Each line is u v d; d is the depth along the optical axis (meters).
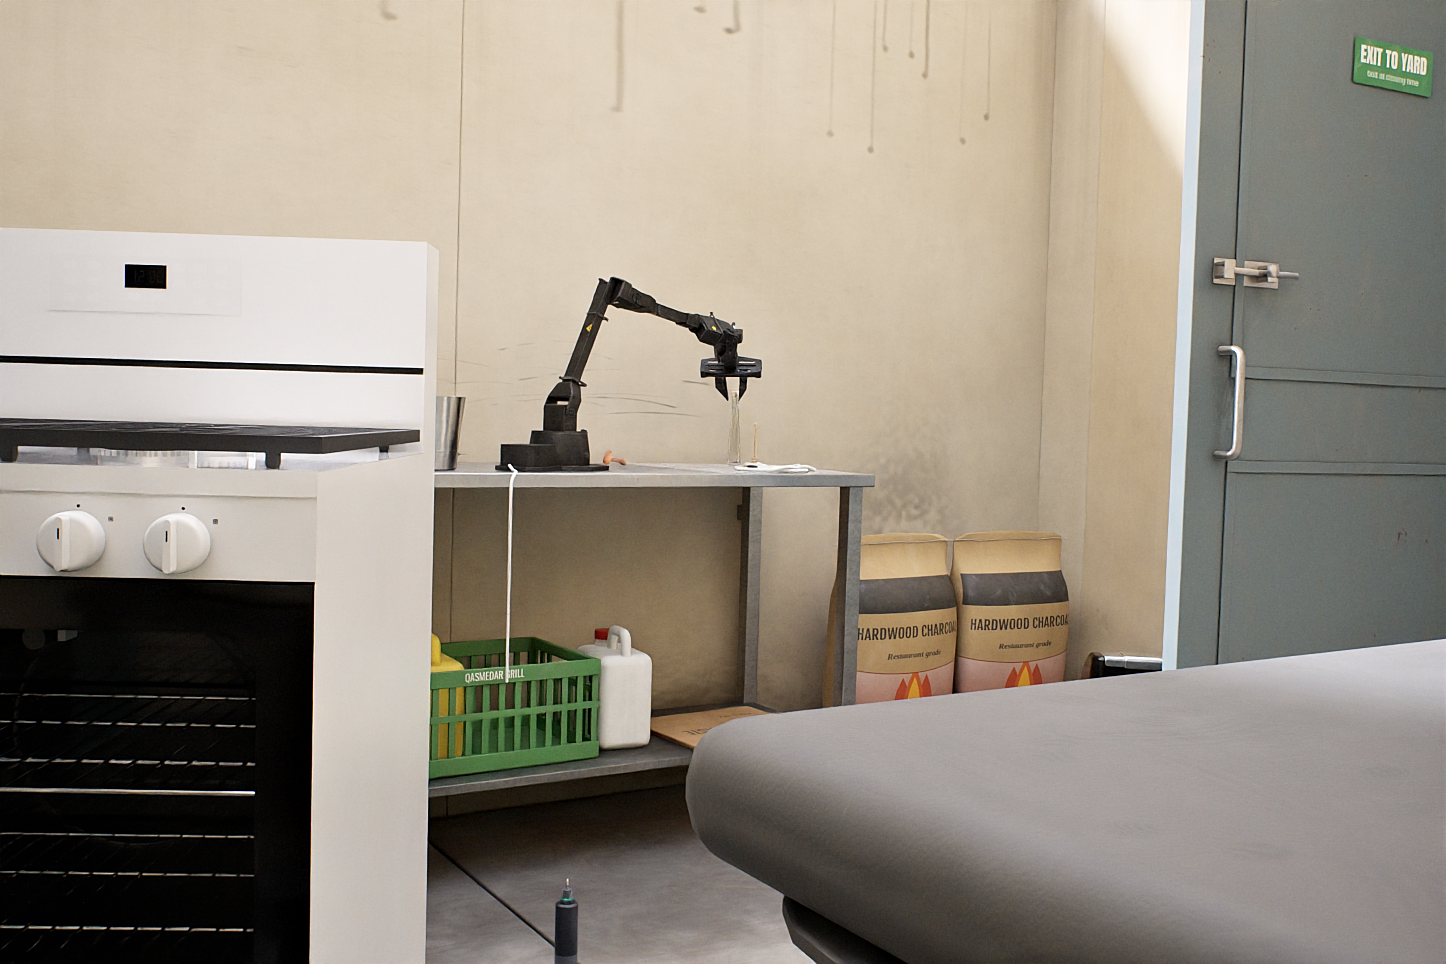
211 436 1.302
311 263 1.858
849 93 3.753
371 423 1.873
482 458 3.245
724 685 3.640
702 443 3.564
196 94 2.863
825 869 0.249
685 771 3.590
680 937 2.538
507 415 3.273
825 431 3.771
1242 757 0.271
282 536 1.281
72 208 2.750
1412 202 2.769
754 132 3.598
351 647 1.449
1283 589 2.680
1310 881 0.197
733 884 2.834
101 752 1.858
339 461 1.512
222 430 1.469
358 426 1.872
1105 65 3.978
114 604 1.324
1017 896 0.210
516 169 3.251
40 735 1.587
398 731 1.745
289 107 2.965
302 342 1.863
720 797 0.281
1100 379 3.994
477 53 3.184
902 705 0.312
